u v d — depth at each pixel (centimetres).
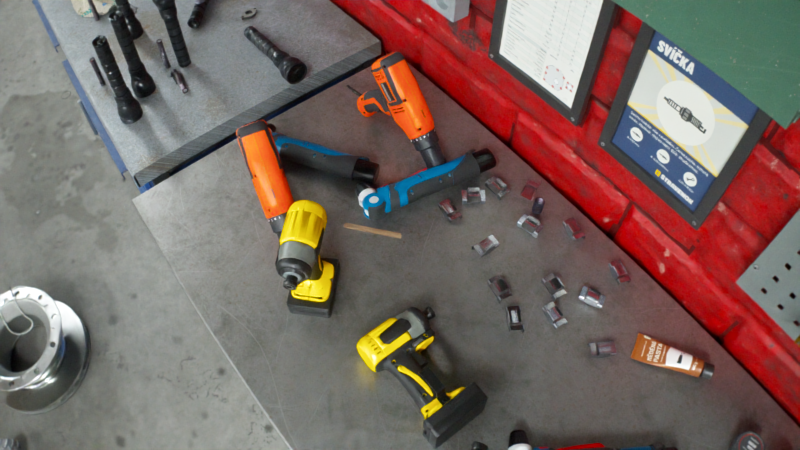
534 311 102.6
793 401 90.1
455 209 112.2
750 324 92.5
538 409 92.8
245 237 111.2
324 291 100.3
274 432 177.8
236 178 119.1
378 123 127.1
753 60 42.6
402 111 114.0
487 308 103.0
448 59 128.4
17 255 212.7
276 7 151.2
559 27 93.5
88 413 178.8
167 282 207.0
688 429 89.7
